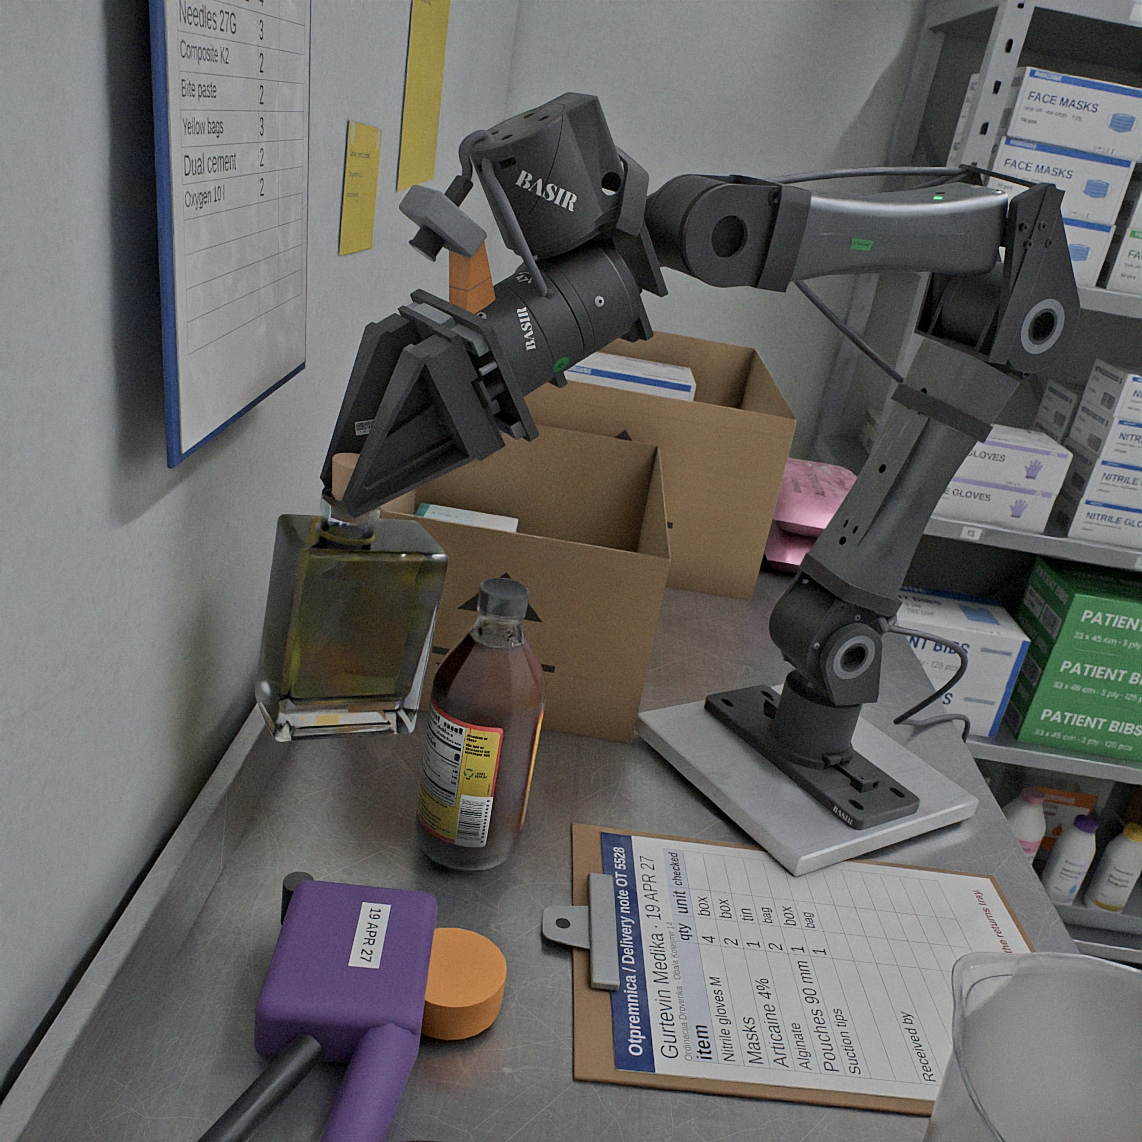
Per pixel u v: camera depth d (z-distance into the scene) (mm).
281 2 558
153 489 551
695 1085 578
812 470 1389
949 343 746
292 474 824
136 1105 514
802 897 739
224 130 502
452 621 849
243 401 580
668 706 962
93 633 507
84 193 428
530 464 1124
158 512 563
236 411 570
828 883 758
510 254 1956
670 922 692
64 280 424
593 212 577
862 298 1916
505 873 715
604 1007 617
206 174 487
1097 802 2413
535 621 847
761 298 1976
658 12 1788
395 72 950
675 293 1977
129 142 460
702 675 1029
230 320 543
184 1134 504
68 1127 479
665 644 1077
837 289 1965
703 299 1980
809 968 675
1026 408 2047
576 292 592
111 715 545
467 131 1443
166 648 609
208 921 630
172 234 460
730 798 806
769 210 617
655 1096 570
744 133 1861
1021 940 737
